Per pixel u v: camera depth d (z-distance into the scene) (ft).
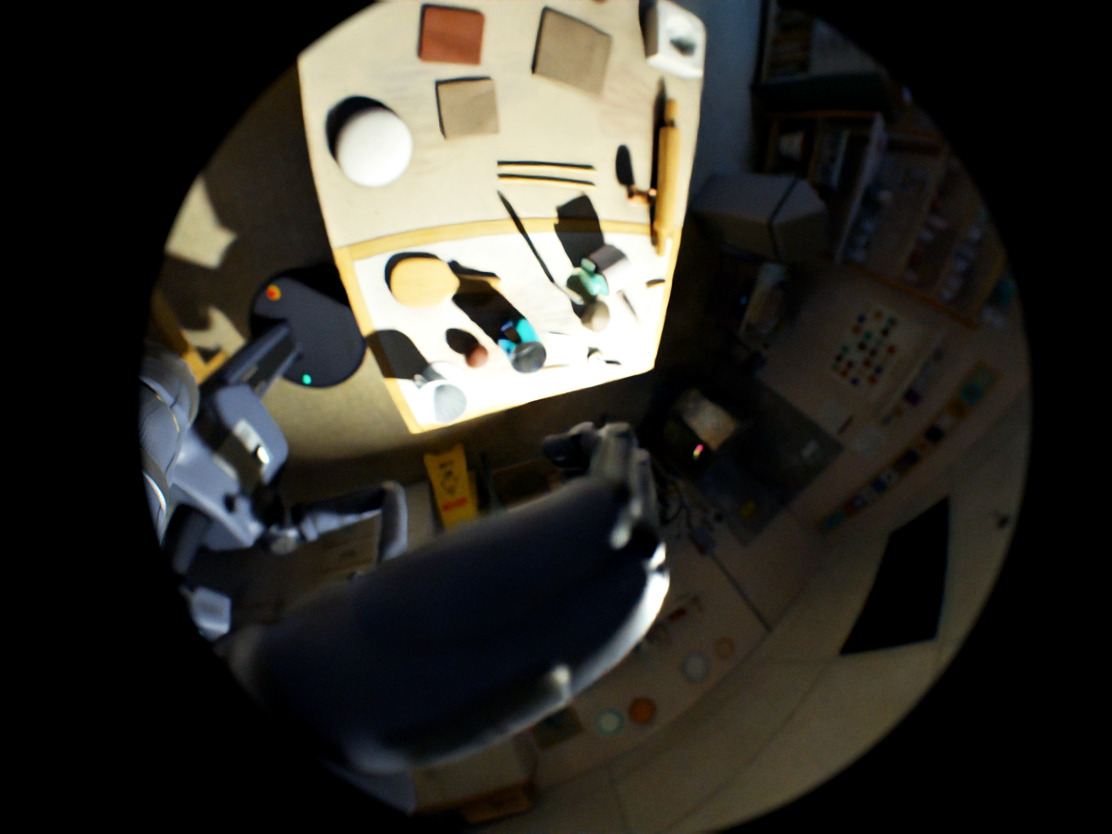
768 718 1.800
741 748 1.533
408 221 1.057
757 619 4.710
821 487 6.008
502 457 6.564
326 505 1.483
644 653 4.353
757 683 2.795
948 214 1.652
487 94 0.777
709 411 6.857
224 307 1.636
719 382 9.204
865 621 2.104
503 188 1.185
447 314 1.511
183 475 0.428
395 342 1.431
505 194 1.213
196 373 1.357
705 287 6.146
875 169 2.298
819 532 6.053
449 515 4.593
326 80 0.378
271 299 1.678
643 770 1.929
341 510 1.557
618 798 1.436
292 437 3.283
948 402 2.580
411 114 0.704
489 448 6.135
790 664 2.665
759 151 3.978
